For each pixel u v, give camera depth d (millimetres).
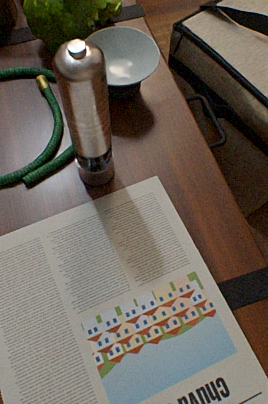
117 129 561
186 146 549
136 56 564
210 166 534
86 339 424
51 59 624
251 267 468
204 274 459
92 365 412
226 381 406
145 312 438
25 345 420
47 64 619
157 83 603
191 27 797
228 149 882
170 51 862
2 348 418
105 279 454
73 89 341
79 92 343
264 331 434
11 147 544
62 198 508
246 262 471
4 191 512
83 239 477
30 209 500
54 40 566
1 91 592
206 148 548
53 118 569
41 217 495
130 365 412
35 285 450
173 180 523
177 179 524
